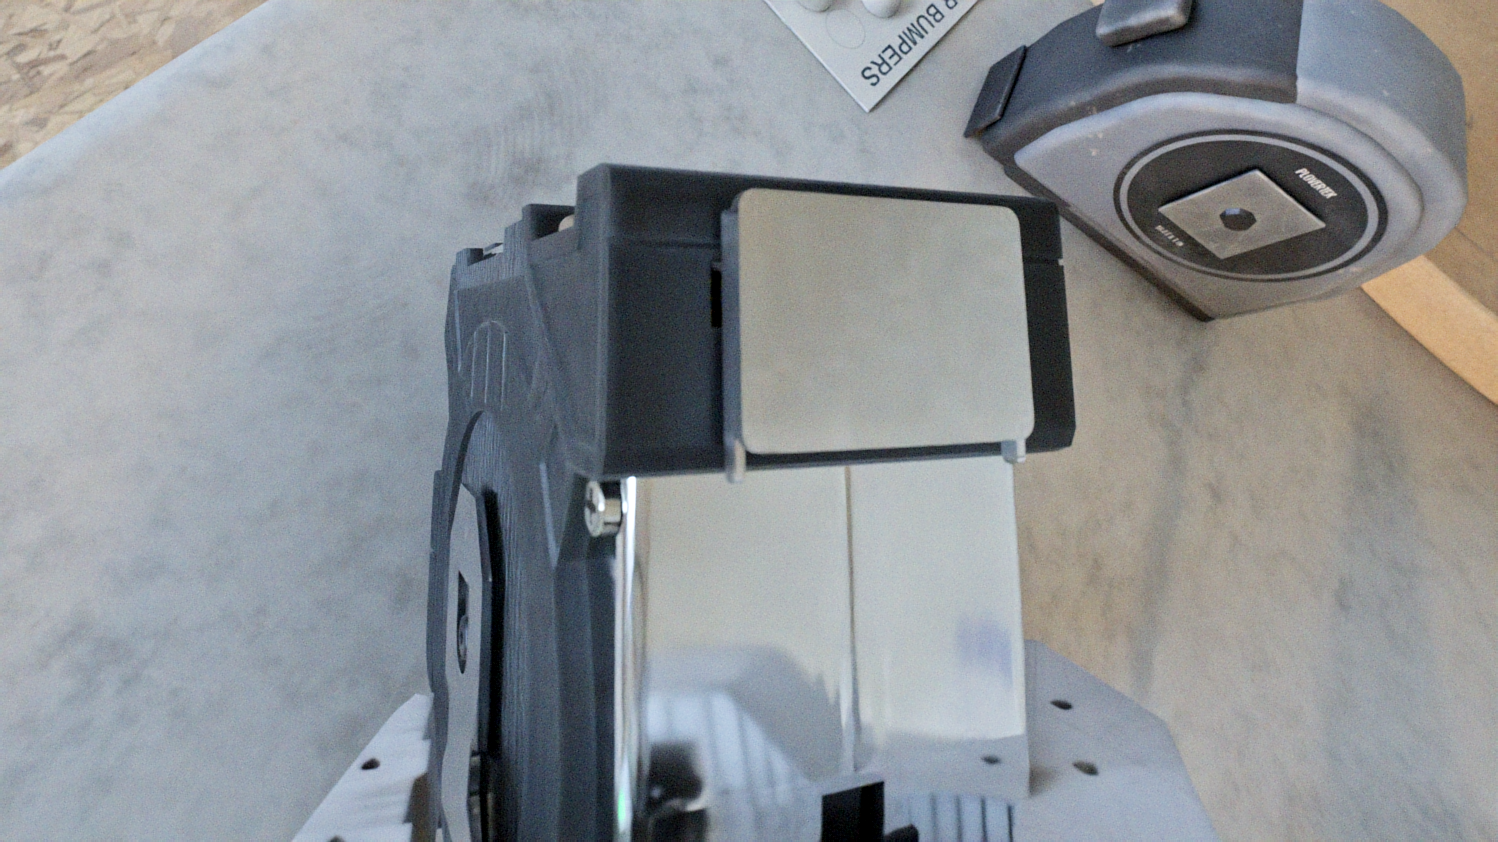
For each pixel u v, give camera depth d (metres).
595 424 0.063
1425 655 0.208
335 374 0.140
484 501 0.094
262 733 0.119
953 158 0.211
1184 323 0.220
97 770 0.112
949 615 0.072
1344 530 0.214
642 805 0.060
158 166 0.142
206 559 0.124
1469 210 0.256
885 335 0.065
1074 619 0.175
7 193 0.133
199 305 0.136
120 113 0.144
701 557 0.064
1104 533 0.186
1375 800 0.187
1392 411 0.239
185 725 0.116
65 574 0.117
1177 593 0.188
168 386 0.130
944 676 0.071
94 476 0.123
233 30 0.158
